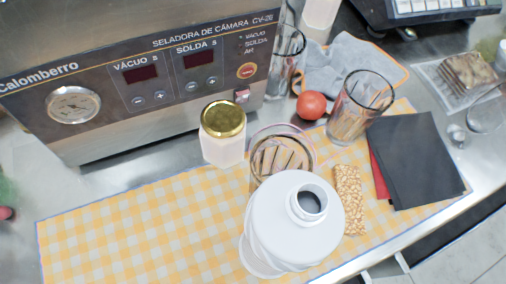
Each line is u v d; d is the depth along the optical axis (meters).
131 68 0.324
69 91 0.305
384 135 0.509
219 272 0.405
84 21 0.253
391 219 0.460
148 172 0.469
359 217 0.442
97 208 0.434
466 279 1.080
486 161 0.530
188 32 0.314
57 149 0.389
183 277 0.398
